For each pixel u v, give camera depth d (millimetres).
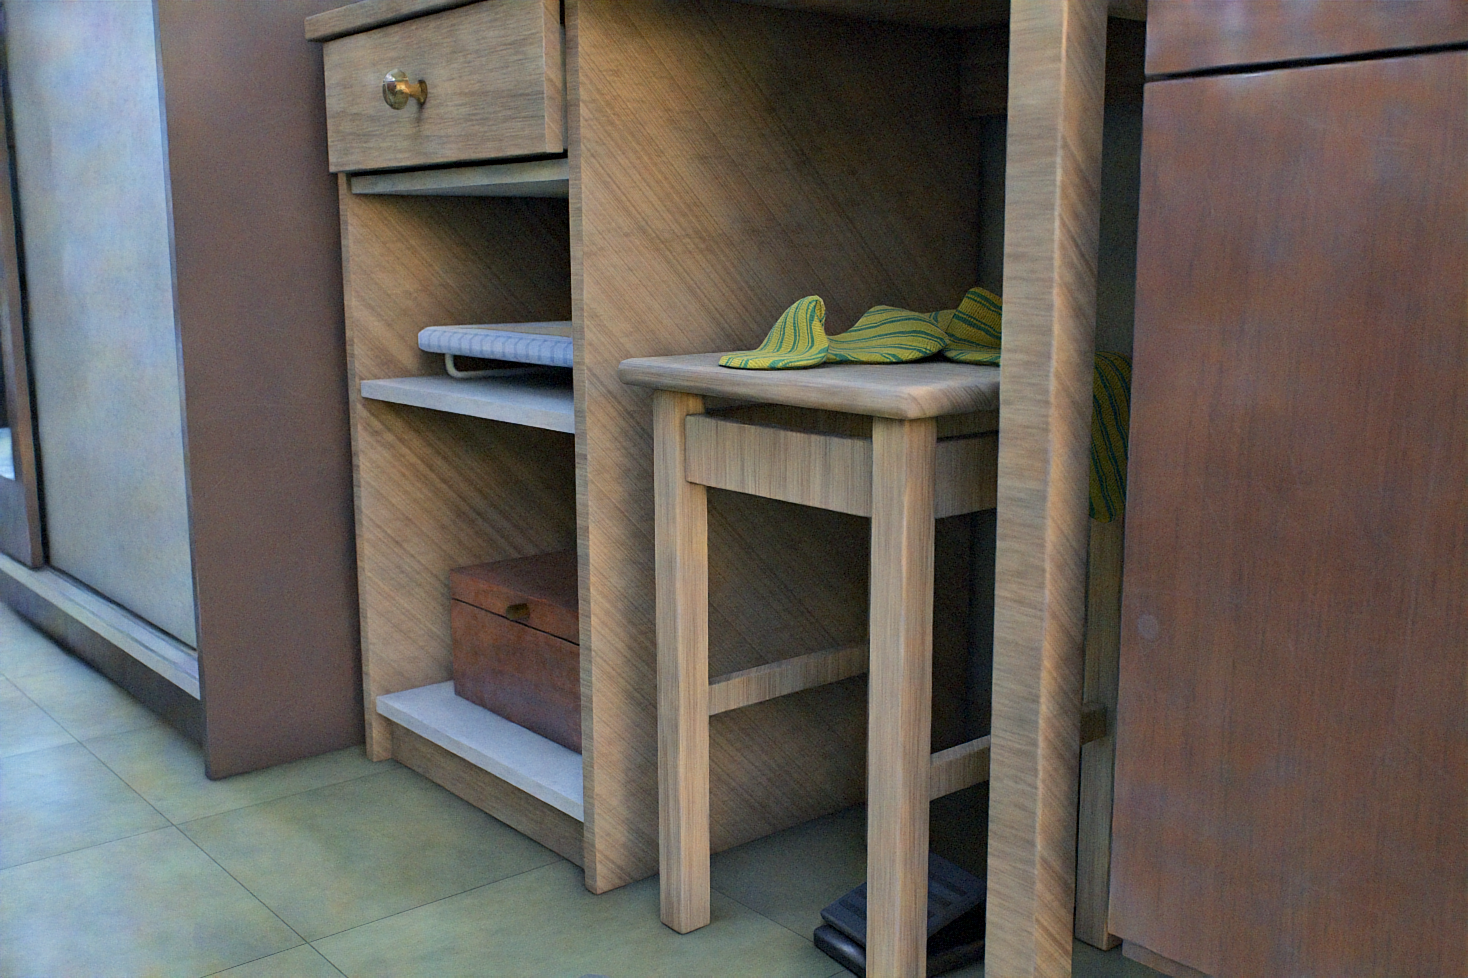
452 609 1483
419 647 1523
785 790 1322
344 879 1228
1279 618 689
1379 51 624
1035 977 837
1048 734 815
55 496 1913
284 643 1486
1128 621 756
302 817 1361
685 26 1142
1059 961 851
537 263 1556
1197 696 729
